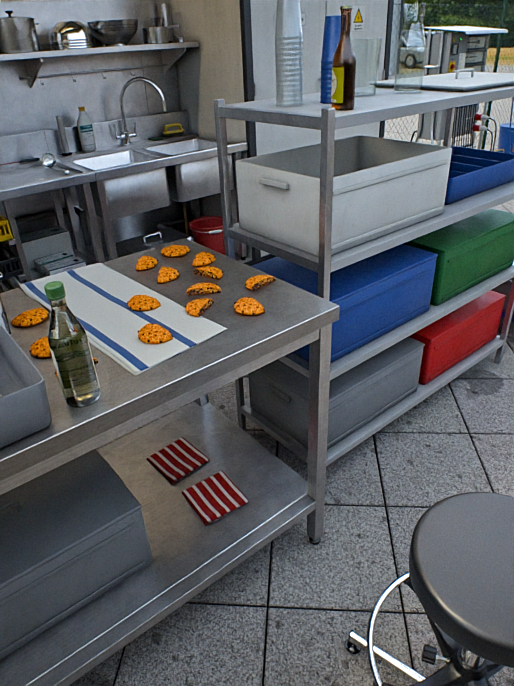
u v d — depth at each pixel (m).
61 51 2.753
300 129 3.436
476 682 1.084
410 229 1.635
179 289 1.369
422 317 1.915
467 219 2.158
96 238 2.889
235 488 1.615
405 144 1.772
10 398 0.818
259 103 1.554
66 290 1.393
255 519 1.520
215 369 1.061
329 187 1.310
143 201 3.015
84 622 1.265
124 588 1.343
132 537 1.315
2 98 2.952
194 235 3.582
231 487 1.620
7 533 1.230
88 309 1.286
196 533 1.486
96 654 1.196
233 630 1.453
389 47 3.650
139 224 3.827
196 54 3.312
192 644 1.424
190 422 1.920
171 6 3.334
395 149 1.811
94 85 3.247
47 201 3.342
